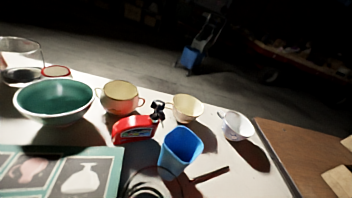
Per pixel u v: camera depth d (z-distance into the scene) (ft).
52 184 0.637
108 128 1.045
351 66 25.205
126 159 0.915
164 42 11.229
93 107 1.146
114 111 1.028
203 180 0.981
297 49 10.170
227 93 7.798
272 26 20.541
